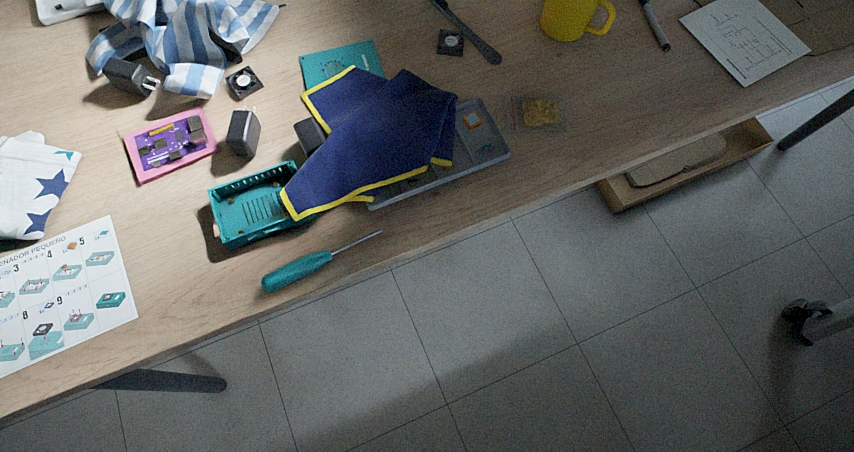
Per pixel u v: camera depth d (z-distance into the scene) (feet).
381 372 4.109
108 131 2.127
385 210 2.005
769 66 2.292
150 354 1.779
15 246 1.925
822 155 4.955
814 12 2.425
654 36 2.366
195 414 3.967
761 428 3.985
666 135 2.158
